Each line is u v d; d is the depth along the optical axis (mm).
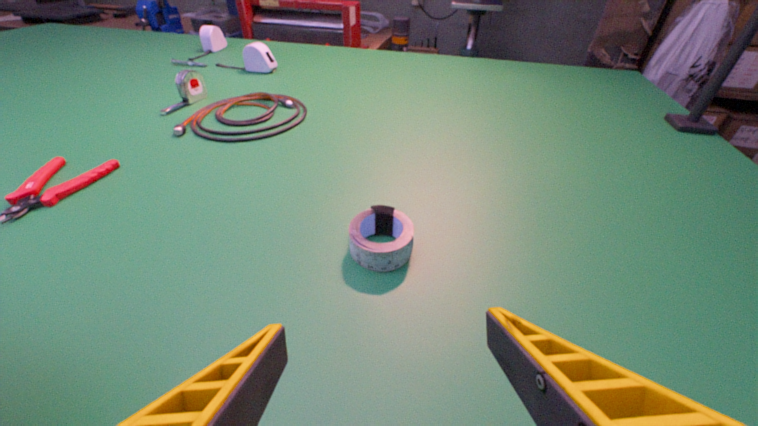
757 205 416
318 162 470
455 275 315
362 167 463
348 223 369
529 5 1391
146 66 800
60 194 386
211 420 62
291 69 810
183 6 1731
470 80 779
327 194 411
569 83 780
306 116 594
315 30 1110
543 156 501
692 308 292
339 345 257
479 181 442
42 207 377
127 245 334
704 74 1133
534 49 1484
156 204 387
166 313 275
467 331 269
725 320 283
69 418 213
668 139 558
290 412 219
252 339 95
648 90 755
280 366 99
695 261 337
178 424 61
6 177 422
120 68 782
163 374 236
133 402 222
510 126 582
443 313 282
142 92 665
